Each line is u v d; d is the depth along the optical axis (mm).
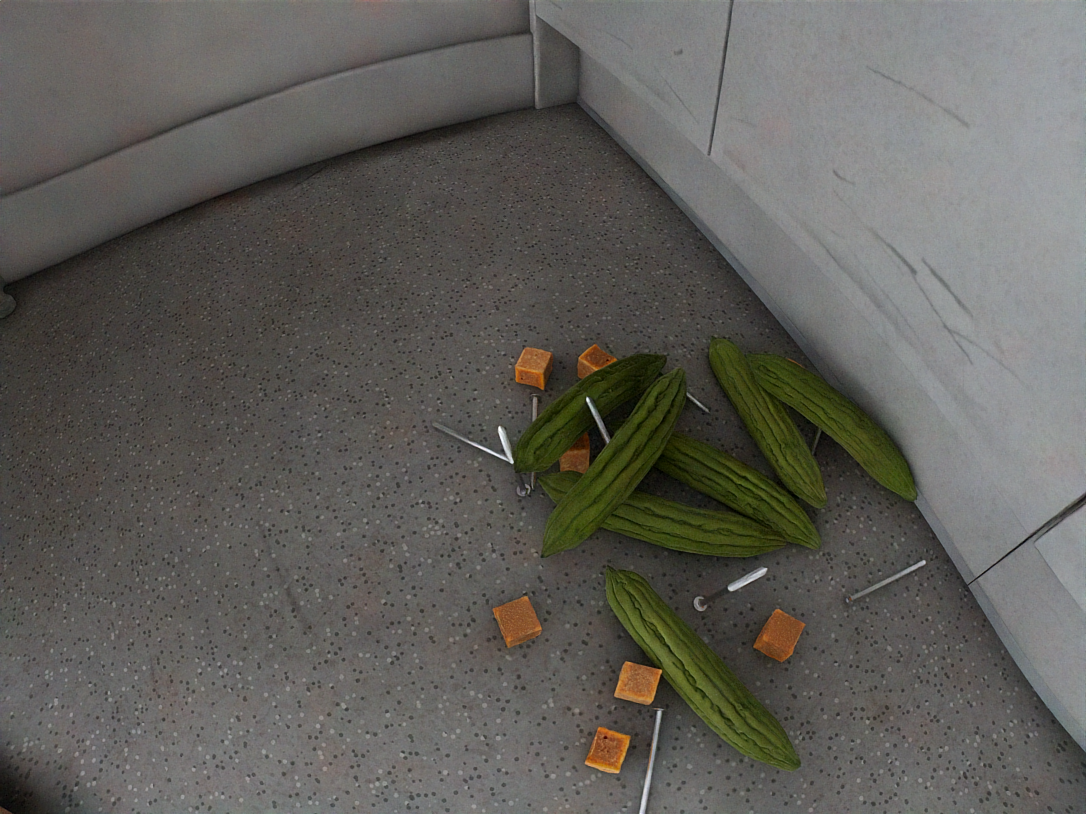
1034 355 275
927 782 352
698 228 700
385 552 478
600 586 461
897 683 400
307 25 658
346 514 497
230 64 651
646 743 390
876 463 487
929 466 464
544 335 606
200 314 637
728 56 438
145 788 355
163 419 554
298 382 577
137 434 544
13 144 588
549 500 504
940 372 352
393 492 509
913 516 483
